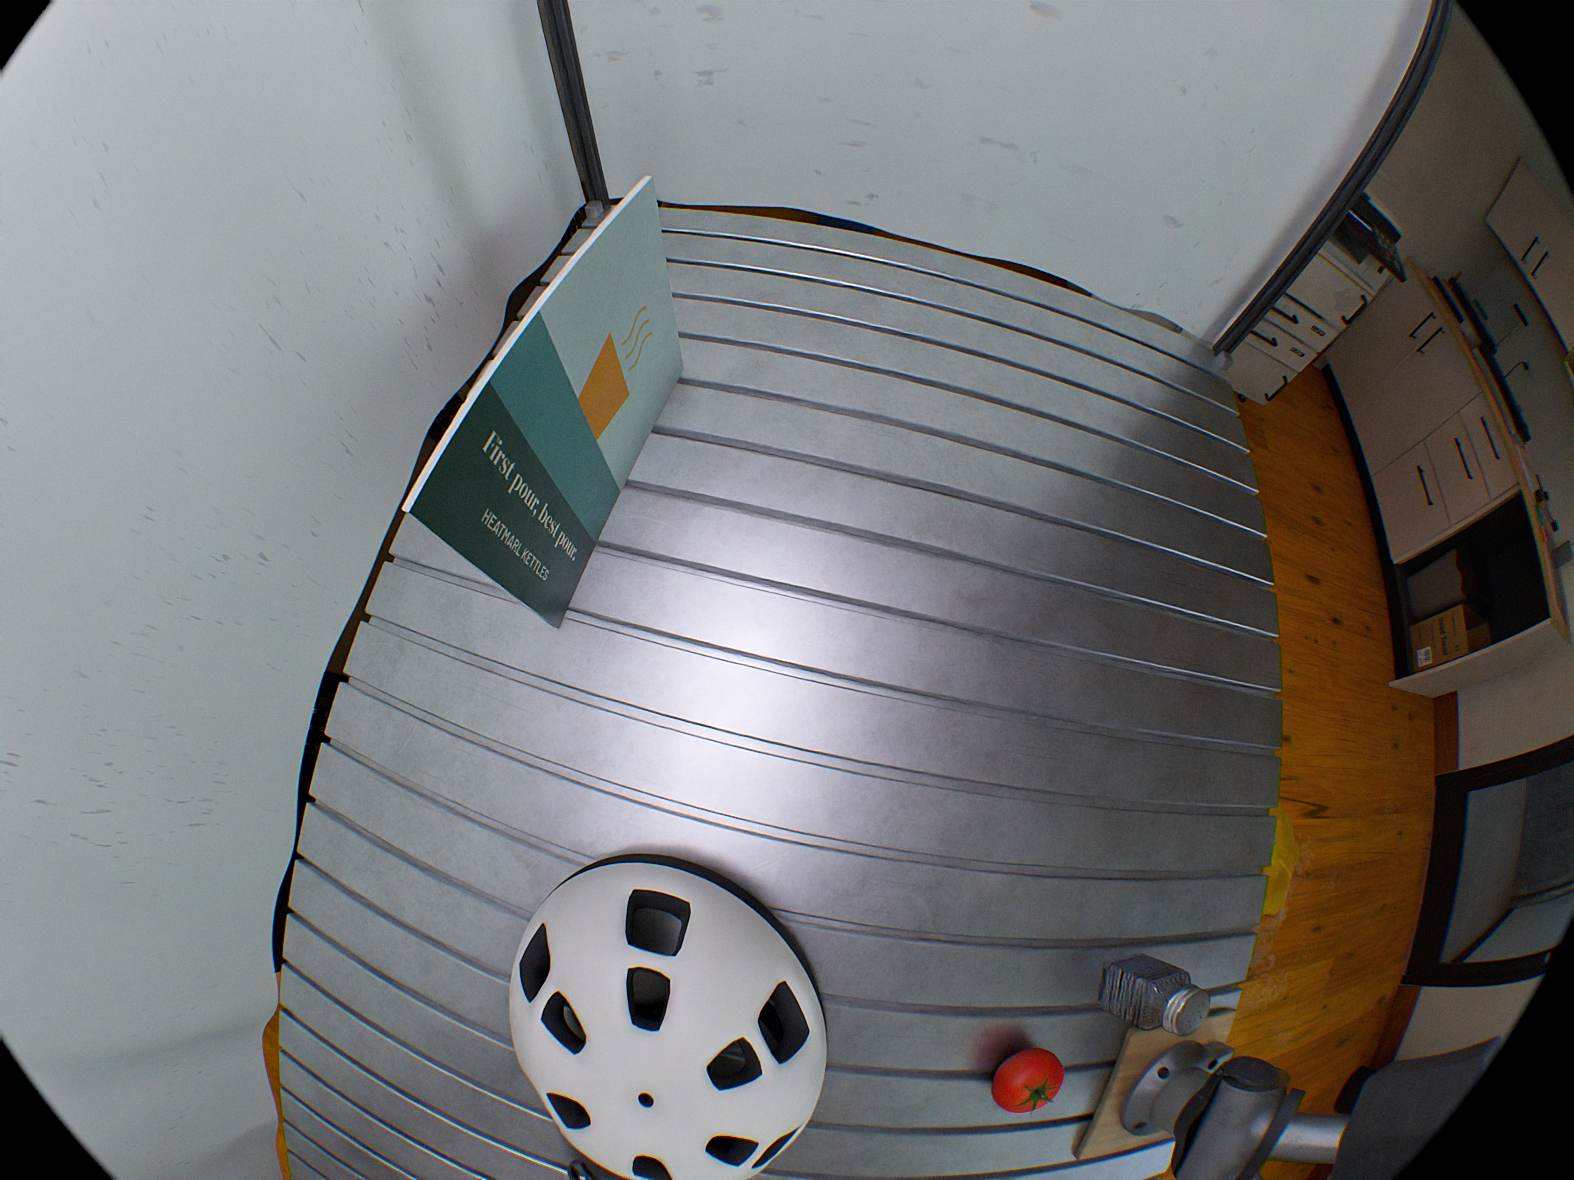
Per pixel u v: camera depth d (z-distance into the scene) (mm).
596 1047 191
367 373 376
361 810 348
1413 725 1039
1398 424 1170
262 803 301
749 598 420
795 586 424
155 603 209
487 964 308
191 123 125
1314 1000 715
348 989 282
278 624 329
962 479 460
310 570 353
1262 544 437
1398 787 958
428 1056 272
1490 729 658
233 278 211
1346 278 859
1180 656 395
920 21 339
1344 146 216
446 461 227
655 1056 190
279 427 291
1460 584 834
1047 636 406
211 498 244
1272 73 208
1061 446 475
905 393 495
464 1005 291
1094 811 350
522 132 436
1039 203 493
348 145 252
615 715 386
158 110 96
